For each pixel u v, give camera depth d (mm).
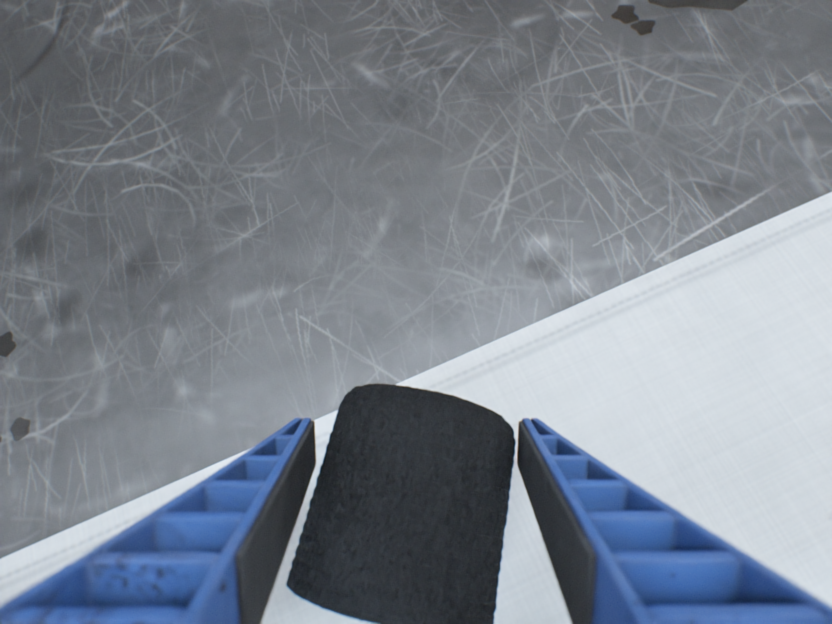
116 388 189
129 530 89
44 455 183
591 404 174
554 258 195
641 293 186
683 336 180
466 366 181
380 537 118
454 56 230
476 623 120
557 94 220
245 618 85
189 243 207
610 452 169
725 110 212
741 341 178
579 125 214
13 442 185
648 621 69
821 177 199
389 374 184
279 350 190
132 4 254
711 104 213
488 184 207
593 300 186
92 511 175
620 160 207
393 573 115
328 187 212
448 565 118
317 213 208
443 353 185
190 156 222
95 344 195
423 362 185
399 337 188
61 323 199
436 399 130
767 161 203
